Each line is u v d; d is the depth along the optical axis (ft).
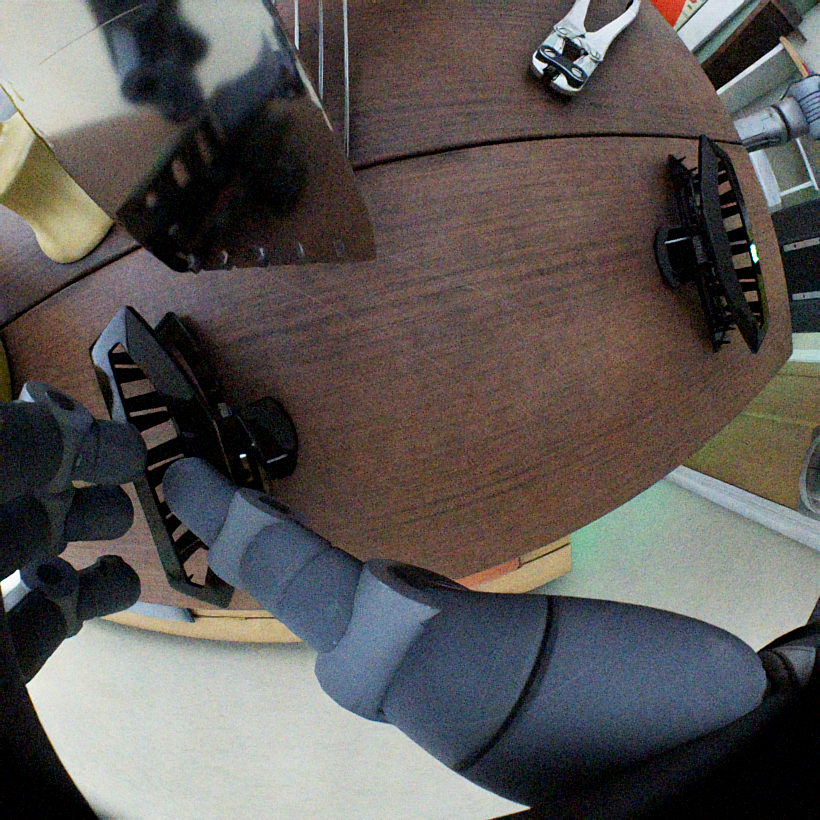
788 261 0.809
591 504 0.366
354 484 0.369
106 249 0.380
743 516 0.876
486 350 0.374
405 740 0.618
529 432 0.370
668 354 0.372
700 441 0.367
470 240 0.378
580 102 0.386
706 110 0.389
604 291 0.376
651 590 0.920
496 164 0.381
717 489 1.189
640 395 0.371
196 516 0.186
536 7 0.394
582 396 0.371
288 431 0.359
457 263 0.377
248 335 0.375
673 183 0.354
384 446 0.370
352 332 0.375
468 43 0.389
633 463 0.367
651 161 0.382
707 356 0.372
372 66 0.387
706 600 0.621
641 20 0.398
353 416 0.372
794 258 0.758
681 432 0.368
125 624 1.299
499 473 0.369
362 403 0.372
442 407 0.372
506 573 1.233
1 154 0.191
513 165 0.381
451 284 0.376
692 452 0.366
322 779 0.415
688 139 0.387
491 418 0.371
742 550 0.693
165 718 0.624
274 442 0.348
